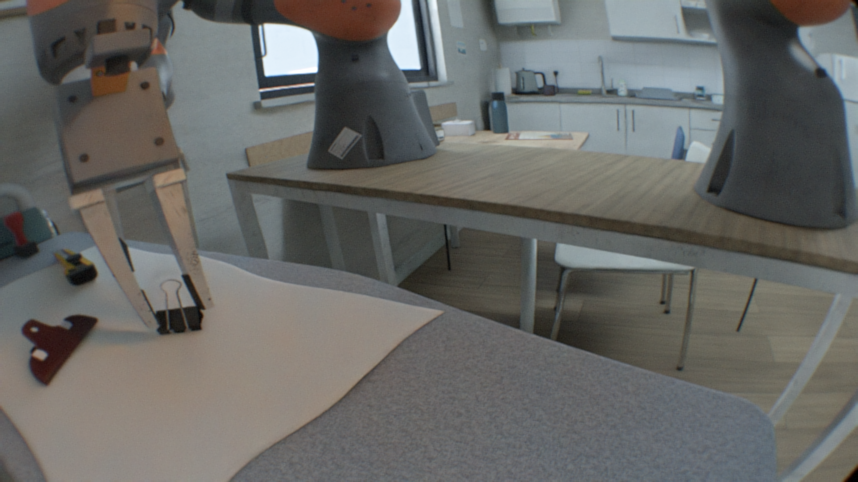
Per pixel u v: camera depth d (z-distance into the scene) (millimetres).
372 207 649
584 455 159
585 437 170
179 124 975
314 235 1524
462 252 2383
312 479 158
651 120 2457
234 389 222
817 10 257
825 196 341
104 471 146
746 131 394
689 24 2424
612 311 1666
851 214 342
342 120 763
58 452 152
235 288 350
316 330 282
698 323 1484
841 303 539
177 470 156
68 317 273
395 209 622
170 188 280
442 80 2362
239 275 374
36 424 170
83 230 782
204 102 1030
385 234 1246
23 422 169
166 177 275
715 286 1730
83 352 254
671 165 655
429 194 571
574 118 2658
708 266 384
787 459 729
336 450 177
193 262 288
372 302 313
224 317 304
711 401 174
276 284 352
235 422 194
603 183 566
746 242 347
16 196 545
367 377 232
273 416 199
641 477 139
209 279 370
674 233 394
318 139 801
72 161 219
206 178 1085
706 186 467
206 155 1072
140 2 229
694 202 463
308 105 1402
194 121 1015
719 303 1591
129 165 245
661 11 2231
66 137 216
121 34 187
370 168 768
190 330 287
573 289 1878
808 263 308
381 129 767
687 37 2488
